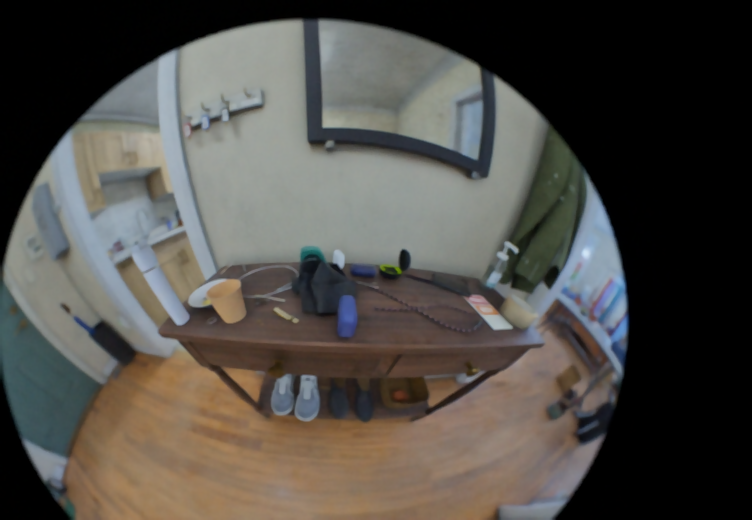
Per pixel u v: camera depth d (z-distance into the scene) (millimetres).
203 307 274
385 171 270
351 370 302
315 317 266
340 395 685
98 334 735
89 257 413
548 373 700
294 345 229
